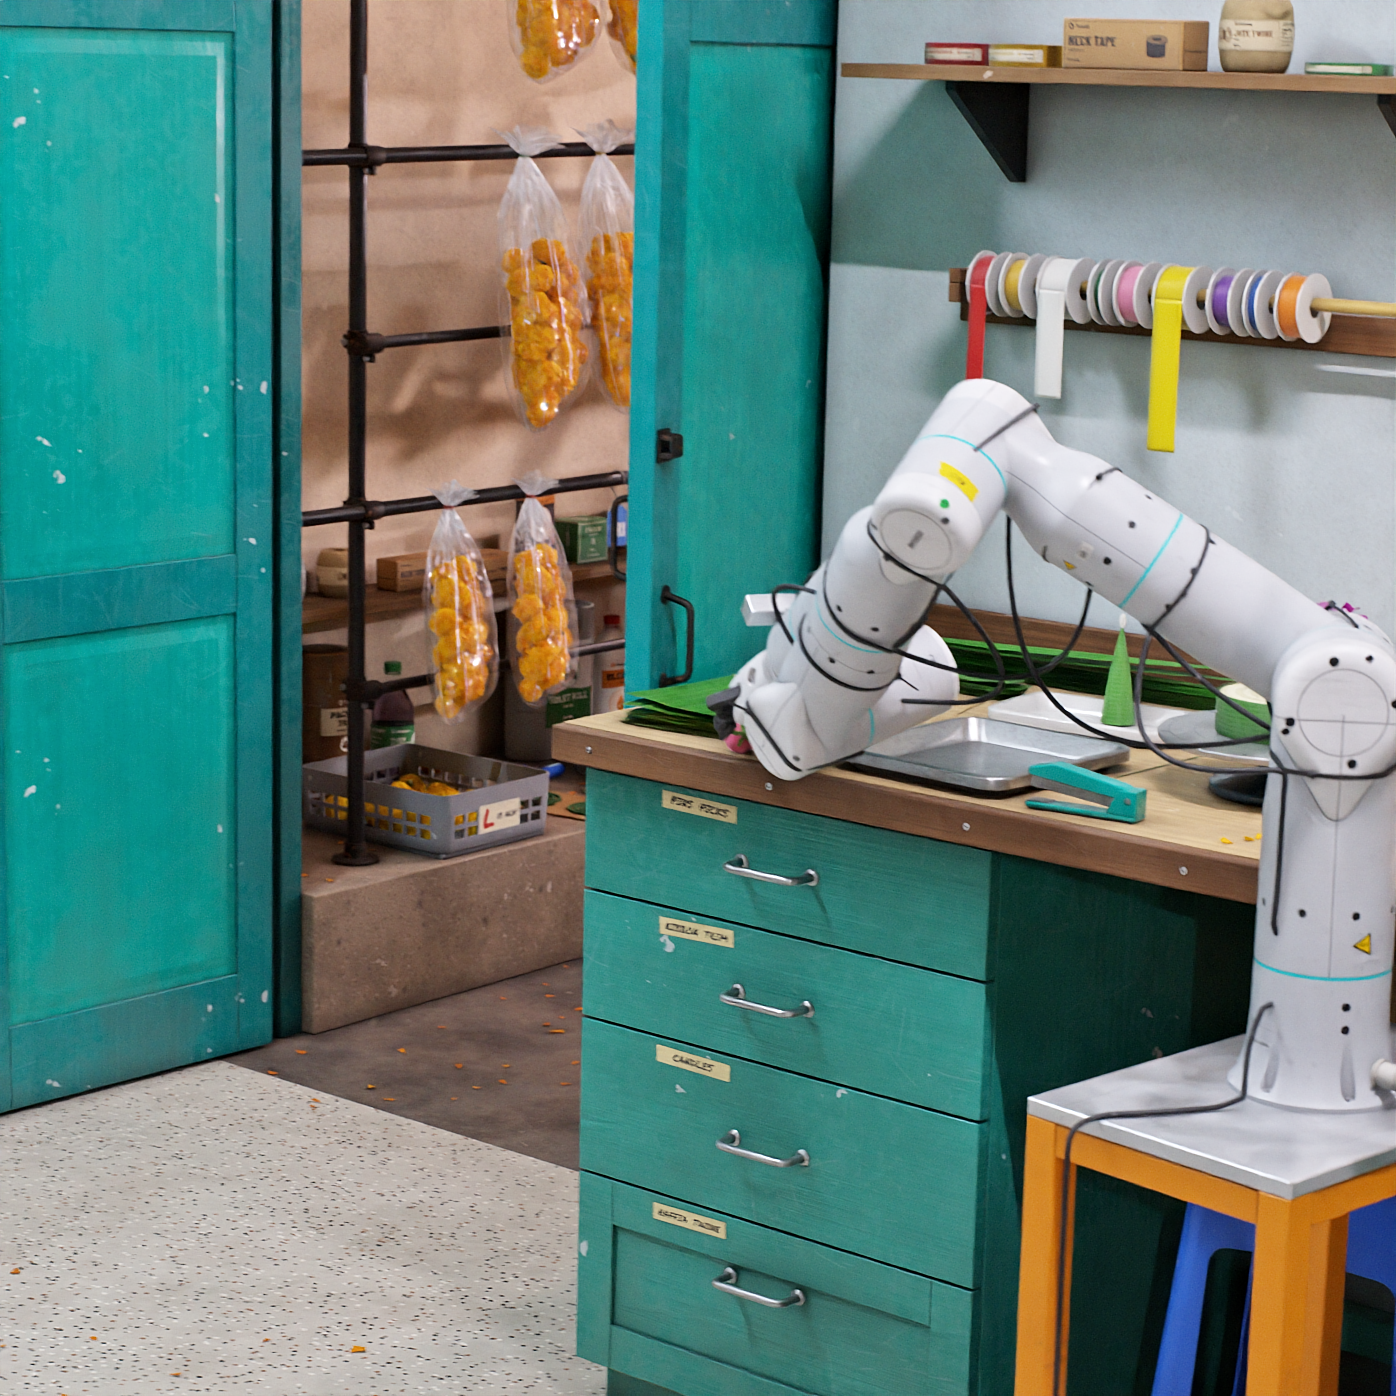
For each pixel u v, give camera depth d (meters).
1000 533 4.228
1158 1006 3.814
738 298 4.142
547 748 6.537
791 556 4.377
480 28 6.288
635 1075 3.875
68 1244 4.527
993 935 3.527
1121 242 4.053
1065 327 4.106
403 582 6.181
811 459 4.402
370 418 6.212
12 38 4.773
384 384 6.227
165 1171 4.828
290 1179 4.807
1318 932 2.938
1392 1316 3.928
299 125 5.224
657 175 3.909
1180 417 4.033
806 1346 3.769
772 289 4.232
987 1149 3.580
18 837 4.994
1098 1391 3.835
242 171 5.112
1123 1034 3.762
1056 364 4.002
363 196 5.470
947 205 4.212
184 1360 4.140
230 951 5.343
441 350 6.332
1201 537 2.989
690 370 4.044
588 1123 3.935
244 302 5.154
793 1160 3.706
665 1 3.870
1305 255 3.893
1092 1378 3.820
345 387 6.150
